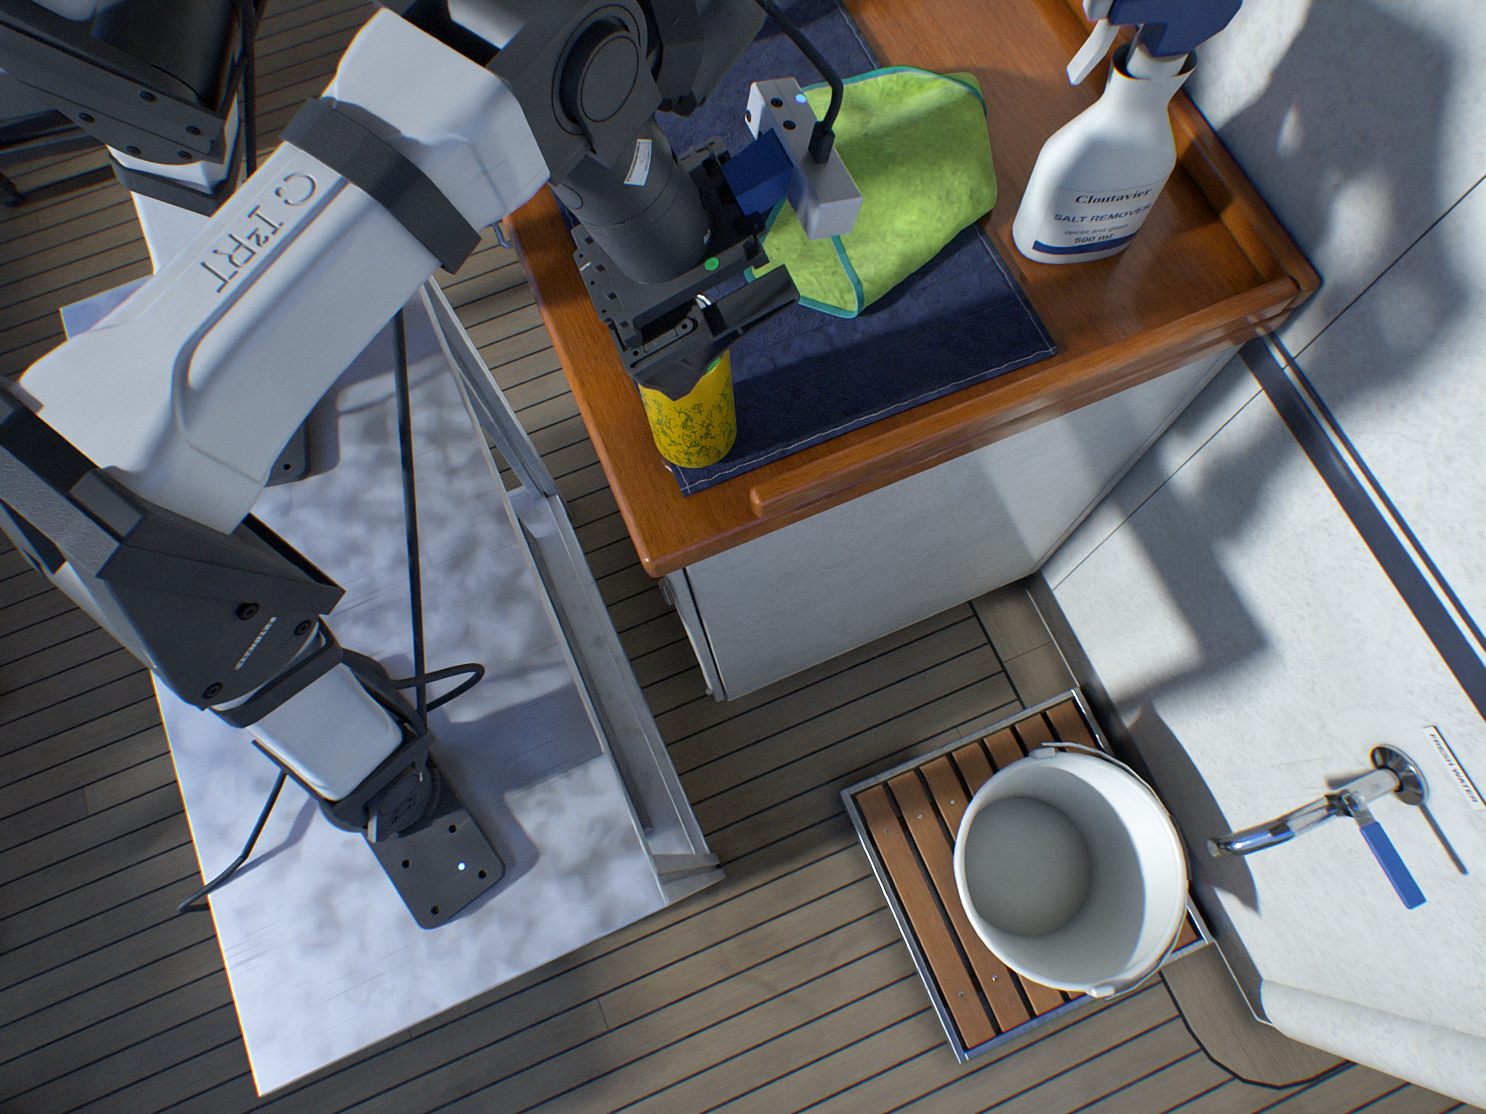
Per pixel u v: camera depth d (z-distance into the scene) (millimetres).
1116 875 1347
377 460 791
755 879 1477
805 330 753
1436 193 612
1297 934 1179
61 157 1944
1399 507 748
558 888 682
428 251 343
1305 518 860
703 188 499
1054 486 1044
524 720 721
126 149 481
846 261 764
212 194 533
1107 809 1327
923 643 1590
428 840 685
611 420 736
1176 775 1334
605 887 682
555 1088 1389
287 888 685
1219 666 1107
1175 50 586
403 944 672
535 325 1795
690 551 707
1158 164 674
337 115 310
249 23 461
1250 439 891
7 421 291
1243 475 923
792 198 481
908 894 1424
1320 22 643
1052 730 1538
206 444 303
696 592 861
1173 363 758
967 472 859
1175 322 716
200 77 462
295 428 339
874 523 888
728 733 1549
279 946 673
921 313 757
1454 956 903
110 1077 1404
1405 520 747
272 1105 1389
